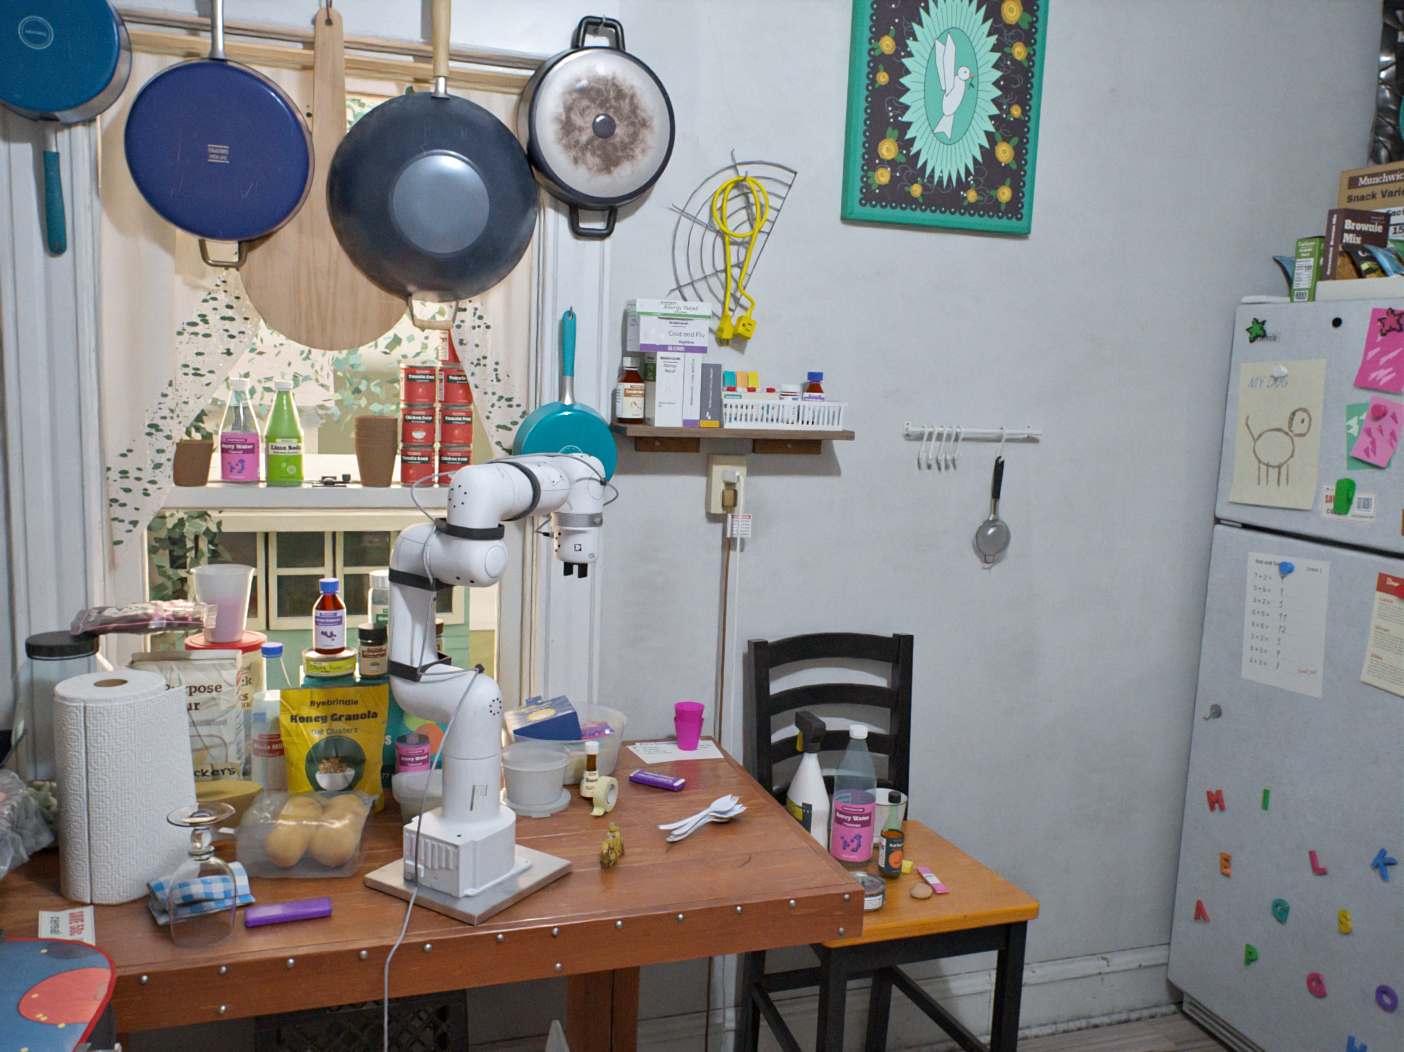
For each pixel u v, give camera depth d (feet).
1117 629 8.763
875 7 7.318
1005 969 6.837
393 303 6.785
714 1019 8.108
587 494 5.662
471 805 5.204
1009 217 7.836
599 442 6.988
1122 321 8.373
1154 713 8.992
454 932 4.884
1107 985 9.163
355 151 6.340
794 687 7.976
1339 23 8.583
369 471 7.056
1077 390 8.339
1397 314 7.163
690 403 7.047
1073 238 8.144
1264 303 8.323
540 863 5.462
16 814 5.628
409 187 6.305
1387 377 7.233
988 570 8.327
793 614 7.891
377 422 6.997
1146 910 9.260
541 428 6.857
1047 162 7.991
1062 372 8.277
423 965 4.833
